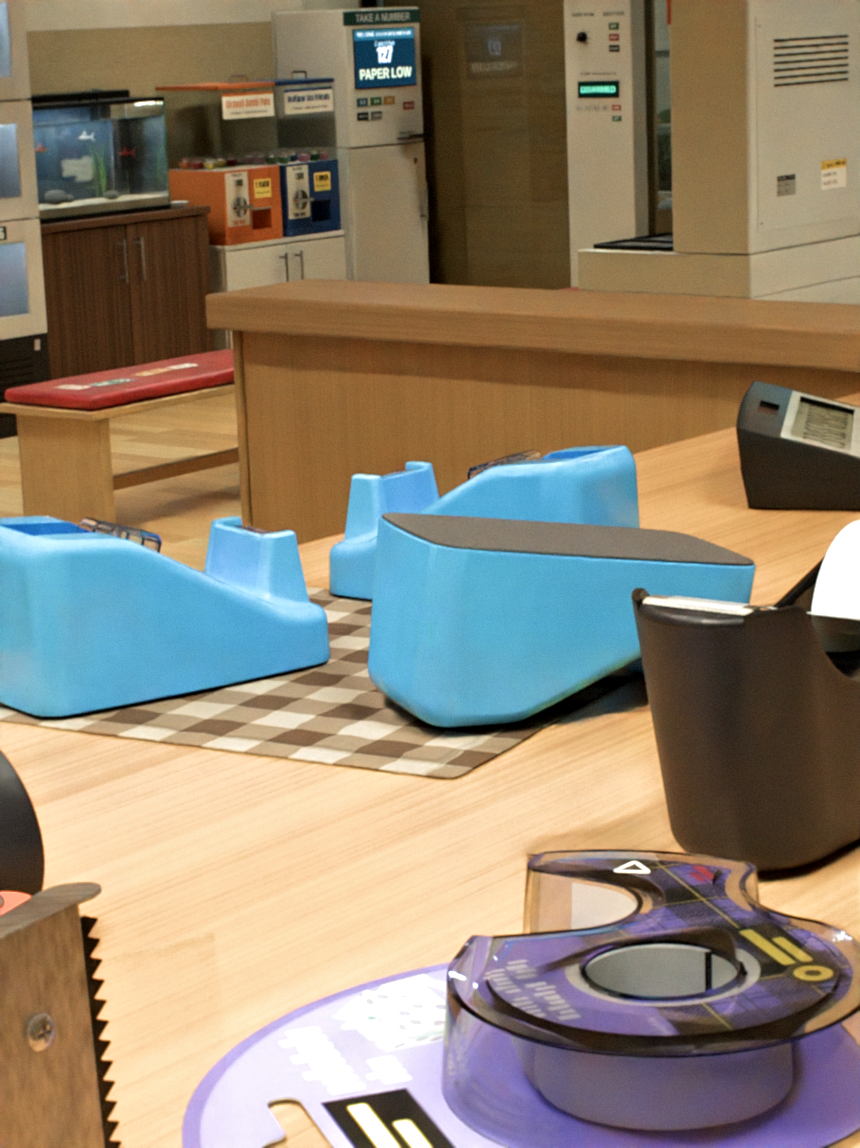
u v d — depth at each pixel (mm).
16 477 8639
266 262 10598
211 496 8160
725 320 1496
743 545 952
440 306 1622
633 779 671
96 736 731
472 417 1637
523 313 1578
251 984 539
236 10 10906
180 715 746
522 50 11136
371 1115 470
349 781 679
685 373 1527
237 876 607
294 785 677
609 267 6216
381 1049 499
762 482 1010
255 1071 491
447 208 11563
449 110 11450
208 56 10806
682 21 5954
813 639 571
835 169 6209
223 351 8271
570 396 1584
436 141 11529
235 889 598
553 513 832
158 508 7994
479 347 1622
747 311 1535
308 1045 503
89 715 750
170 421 9714
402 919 574
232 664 773
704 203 6011
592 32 10620
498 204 11377
